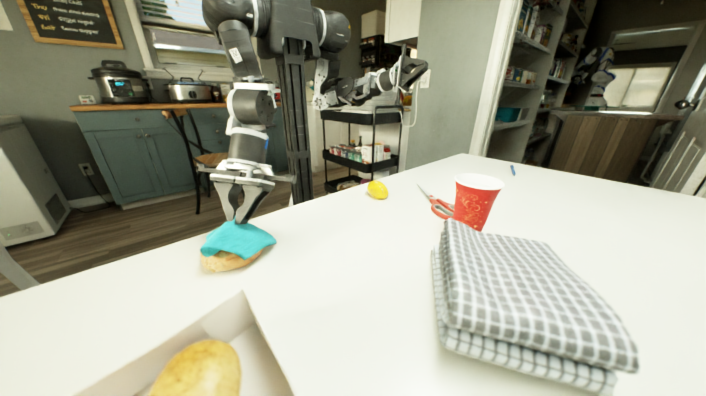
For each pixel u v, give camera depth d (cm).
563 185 68.6
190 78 217.8
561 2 198.4
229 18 50.8
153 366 19.0
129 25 197.6
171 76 225.3
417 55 159.0
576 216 50.4
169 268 34.2
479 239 31.7
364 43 343.3
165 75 222.2
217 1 48.2
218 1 48.3
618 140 182.6
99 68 172.7
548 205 55.5
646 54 752.7
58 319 26.1
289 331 25.2
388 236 42.7
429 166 86.4
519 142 250.2
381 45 332.1
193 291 30.2
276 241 38.8
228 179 34.9
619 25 379.3
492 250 29.0
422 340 24.4
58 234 170.6
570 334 18.4
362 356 22.8
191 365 16.3
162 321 26.1
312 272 33.7
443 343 21.9
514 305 20.6
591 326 18.8
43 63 174.8
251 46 52.4
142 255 36.9
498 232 44.2
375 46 336.9
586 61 292.7
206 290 30.4
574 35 275.8
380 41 328.8
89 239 165.1
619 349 17.6
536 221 48.2
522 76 200.0
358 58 362.5
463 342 21.2
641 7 357.9
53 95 182.7
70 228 178.6
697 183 93.2
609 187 67.3
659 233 44.1
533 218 49.4
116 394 18.0
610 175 191.9
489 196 37.1
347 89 73.9
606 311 19.7
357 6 333.1
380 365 22.0
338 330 25.4
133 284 31.2
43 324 25.5
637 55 767.2
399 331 25.3
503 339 19.4
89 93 194.9
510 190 64.5
